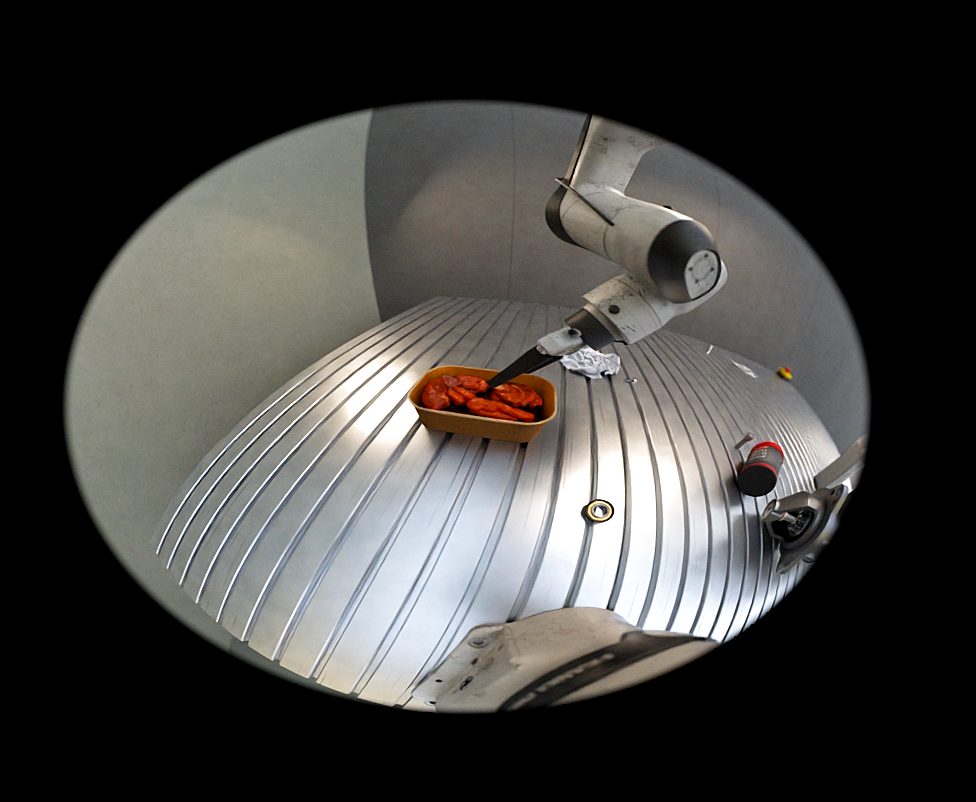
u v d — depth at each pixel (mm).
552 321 679
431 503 228
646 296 170
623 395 377
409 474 258
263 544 160
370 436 307
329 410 344
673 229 74
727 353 645
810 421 284
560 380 410
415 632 104
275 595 109
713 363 535
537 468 264
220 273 360
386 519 210
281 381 799
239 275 431
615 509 212
